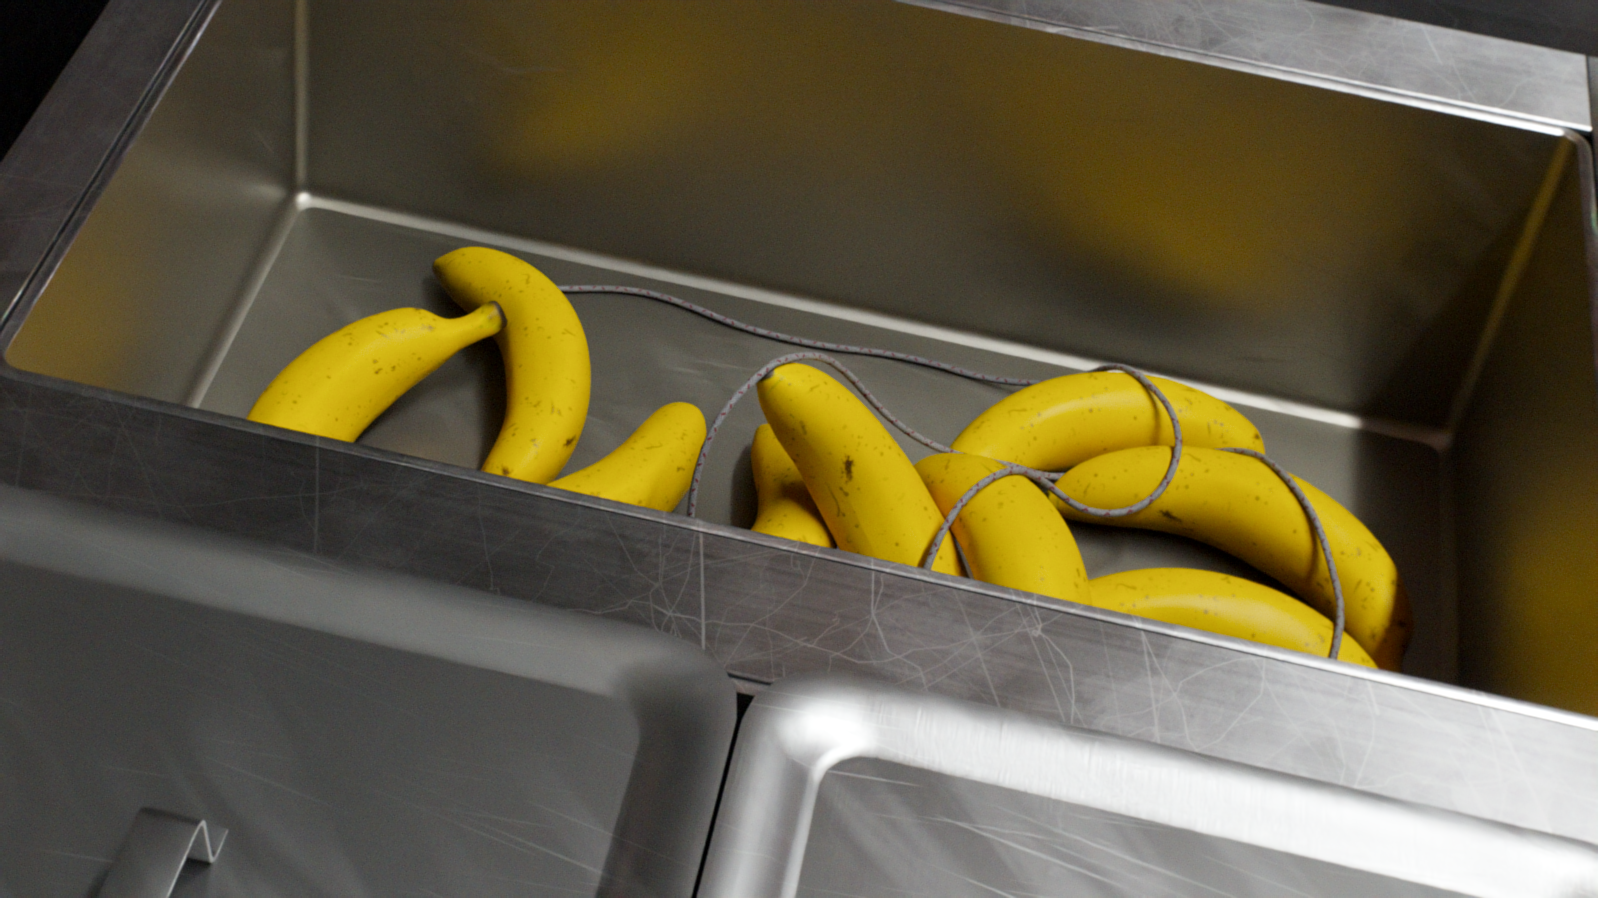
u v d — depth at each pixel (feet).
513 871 2.334
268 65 3.537
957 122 3.507
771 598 2.605
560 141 3.664
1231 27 3.430
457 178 3.744
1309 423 3.670
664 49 3.529
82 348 3.013
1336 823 2.446
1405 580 3.460
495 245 3.782
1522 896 2.423
